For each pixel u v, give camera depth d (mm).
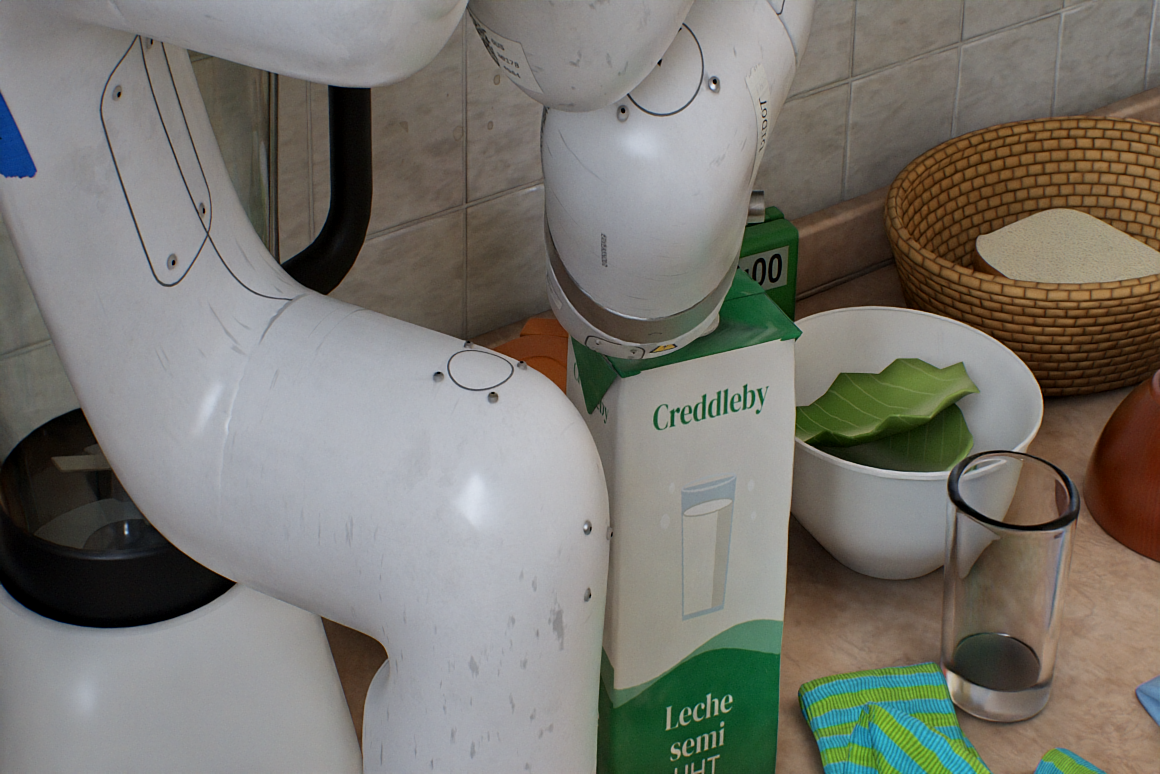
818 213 1455
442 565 674
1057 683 1129
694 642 992
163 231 680
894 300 1454
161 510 718
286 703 876
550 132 758
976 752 1077
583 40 674
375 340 703
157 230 677
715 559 981
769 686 1020
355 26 532
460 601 675
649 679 988
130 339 684
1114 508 1235
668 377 938
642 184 742
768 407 966
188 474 707
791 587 1189
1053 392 1341
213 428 703
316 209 1213
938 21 1476
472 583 673
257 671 866
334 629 1147
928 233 1432
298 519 692
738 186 758
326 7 529
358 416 686
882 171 1486
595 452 696
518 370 693
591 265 789
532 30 674
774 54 769
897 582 1196
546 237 832
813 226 1441
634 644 978
